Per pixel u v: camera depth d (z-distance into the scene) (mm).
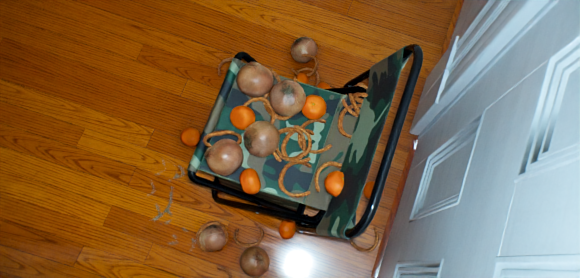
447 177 971
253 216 1345
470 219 704
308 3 1506
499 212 607
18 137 1388
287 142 1052
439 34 1488
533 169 549
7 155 1375
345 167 950
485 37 924
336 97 1081
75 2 1489
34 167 1368
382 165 787
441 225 845
